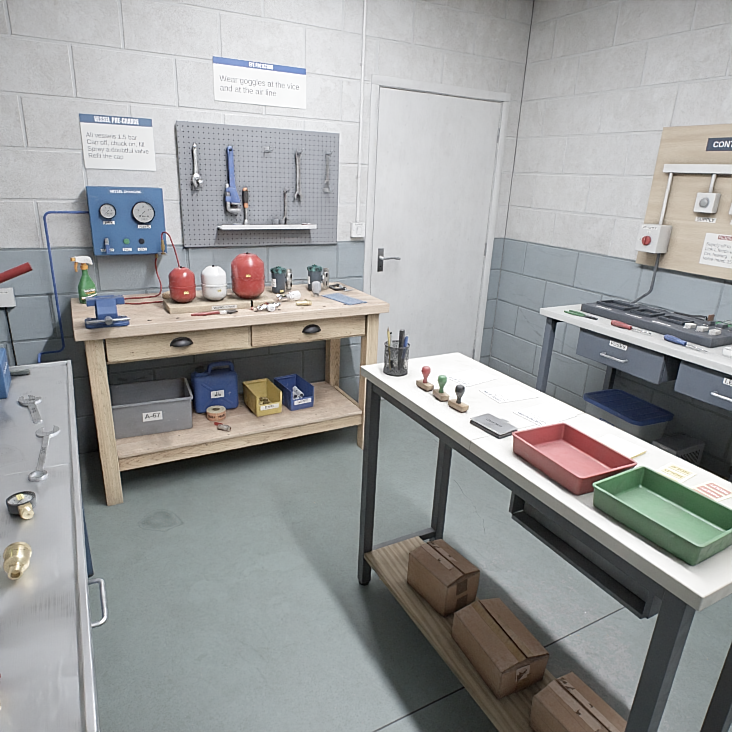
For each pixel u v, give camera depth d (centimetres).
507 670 148.1
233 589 207.2
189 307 251.6
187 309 251.4
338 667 176.4
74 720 67.9
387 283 357.5
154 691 165.5
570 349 351.9
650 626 198.0
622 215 307.1
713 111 257.9
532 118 355.8
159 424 271.6
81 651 77.6
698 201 262.0
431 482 285.8
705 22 255.9
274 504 261.2
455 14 320.9
